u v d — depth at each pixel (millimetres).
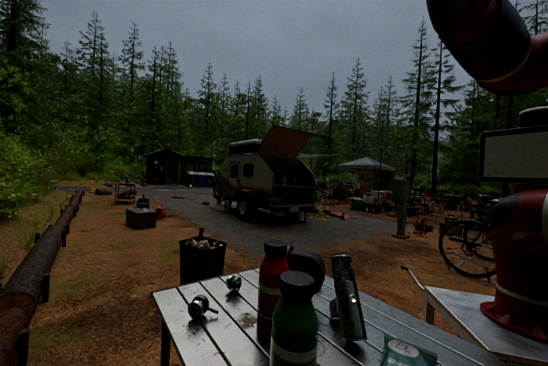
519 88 493
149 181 17790
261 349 493
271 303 505
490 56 375
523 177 705
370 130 39871
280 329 333
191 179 17442
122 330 1651
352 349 508
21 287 1673
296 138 6196
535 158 685
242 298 698
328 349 503
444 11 293
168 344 662
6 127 13298
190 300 662
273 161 6302
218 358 460
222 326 557
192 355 464
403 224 5071
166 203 8159
